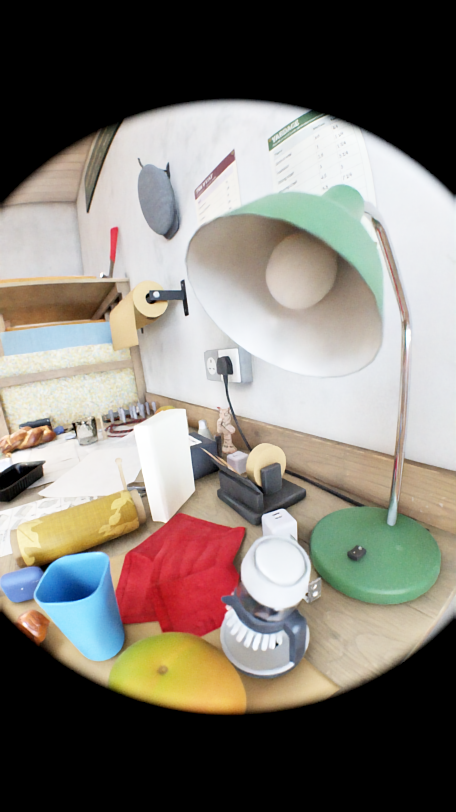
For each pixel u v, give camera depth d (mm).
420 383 364
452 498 333
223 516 462
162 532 431
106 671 212
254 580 183
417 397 372
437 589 260
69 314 2023
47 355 1256
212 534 415
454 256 289
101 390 1438
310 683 192
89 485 623
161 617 276
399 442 332
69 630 203
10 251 2373
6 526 466
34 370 1235
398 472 338
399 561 289
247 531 417
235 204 597
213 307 238
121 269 1500
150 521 467
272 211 124
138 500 433
